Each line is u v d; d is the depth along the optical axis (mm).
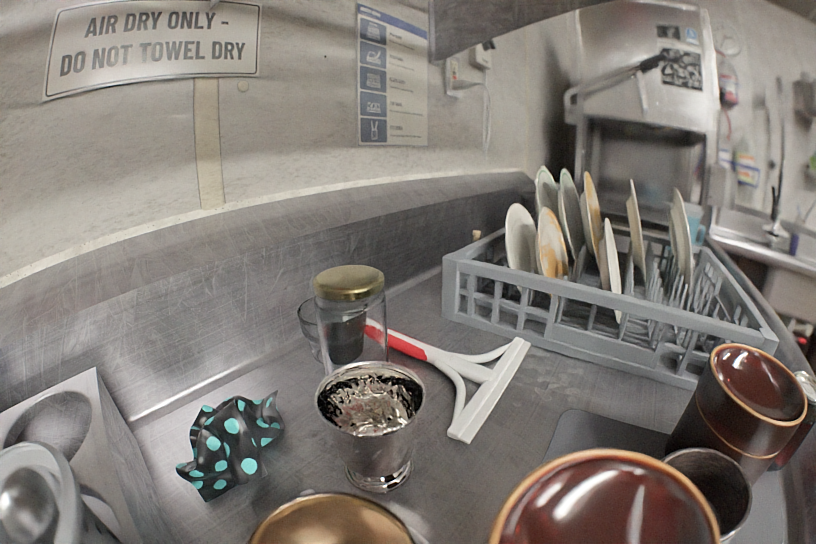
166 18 225
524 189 1107
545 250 500
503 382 355
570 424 291
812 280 649
